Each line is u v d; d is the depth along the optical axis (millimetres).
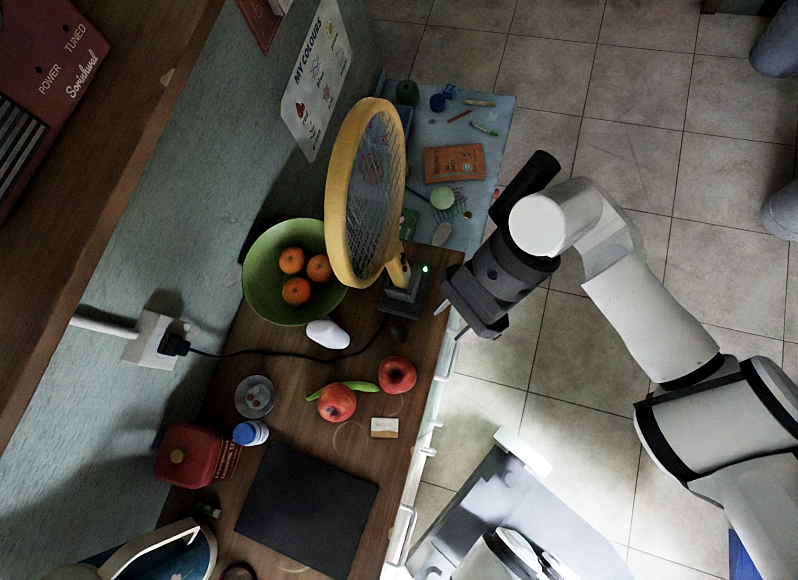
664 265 1617
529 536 1270
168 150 646
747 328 1517
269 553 785
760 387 368
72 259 331
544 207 432
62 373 562
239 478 830
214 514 802
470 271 576
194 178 714
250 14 745
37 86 339
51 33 339
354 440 824
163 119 376
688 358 417
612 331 1572
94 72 378
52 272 329
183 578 696
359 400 845
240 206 858
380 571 754
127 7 404
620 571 1217
